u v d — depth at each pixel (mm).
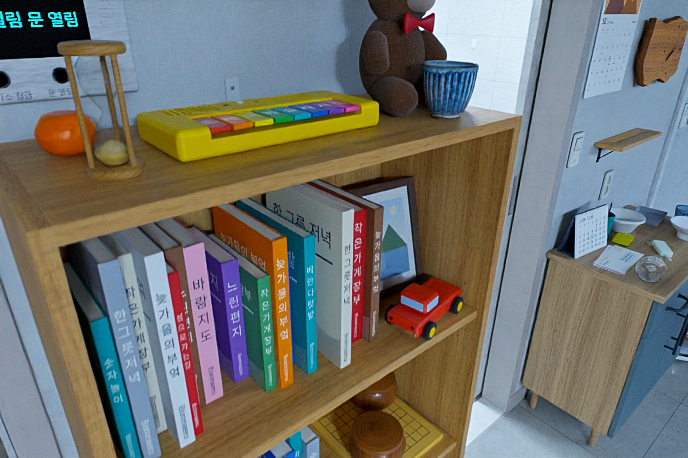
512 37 2741
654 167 2388
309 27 824
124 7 613
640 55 1737
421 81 794
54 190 437
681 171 2753
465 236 904
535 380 2057
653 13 1752
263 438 648
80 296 554
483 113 777
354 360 793
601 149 1853
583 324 1814
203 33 709
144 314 579
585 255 1818
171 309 551
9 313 652
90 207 402
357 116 650
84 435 487
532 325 2009
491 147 808
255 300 661
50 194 427
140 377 561
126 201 415
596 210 1811
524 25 2669
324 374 762
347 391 730
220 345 744
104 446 463
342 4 852
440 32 3102
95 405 442
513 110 2859
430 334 831
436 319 867
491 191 832
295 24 804
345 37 881
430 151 913
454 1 2963
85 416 439
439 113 719
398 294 976
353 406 1150
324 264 725
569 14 1484
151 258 513
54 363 560
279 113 594
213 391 703
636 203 2392
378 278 791
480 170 838
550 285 1876
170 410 615
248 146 555
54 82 590
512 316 1967
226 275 661
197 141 512
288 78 830
